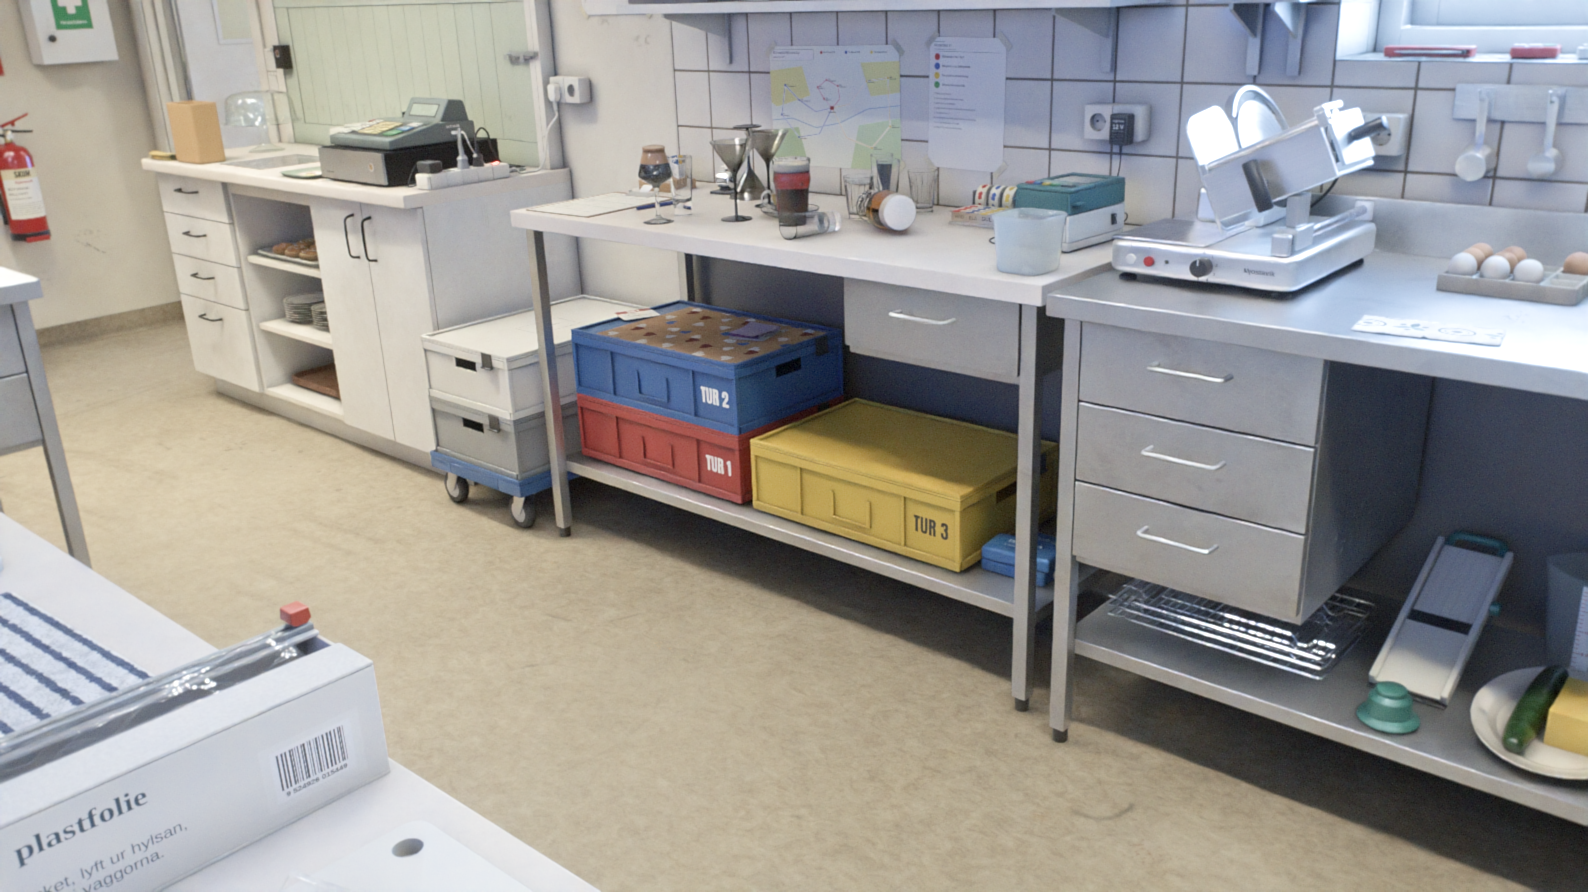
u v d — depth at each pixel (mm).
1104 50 2745
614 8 3699
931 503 2770
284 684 850
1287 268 2125
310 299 4594
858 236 2814
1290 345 1998
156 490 4053
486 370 3521
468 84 4177
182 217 4666
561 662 2933
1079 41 2789
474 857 795
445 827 845
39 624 1133
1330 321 2022
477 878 776
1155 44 2680
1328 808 2332
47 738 798
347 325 4097
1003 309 2416
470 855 797
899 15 3073
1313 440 2038
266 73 5060
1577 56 2235
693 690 2797
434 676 2893
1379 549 2667
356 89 4614
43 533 3755
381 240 3824
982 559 2792
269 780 835
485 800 2444
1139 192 2795
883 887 2172
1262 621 2539
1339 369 2049
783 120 3400
